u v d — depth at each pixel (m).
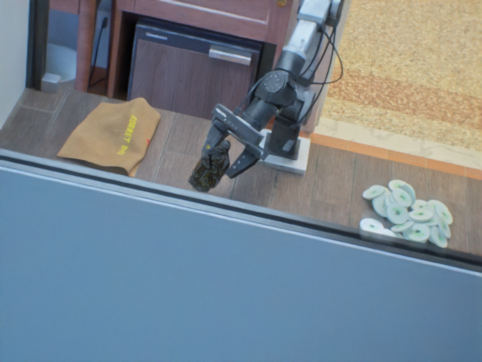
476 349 1.549
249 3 3.153
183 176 2.478
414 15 4.895
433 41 4.725
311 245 1.477
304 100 2.493
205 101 3.406
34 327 1.661
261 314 1.572
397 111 4.212
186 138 2.601
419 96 4.330
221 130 2.303
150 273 1.555
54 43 3.931
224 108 2.249
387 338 1.563
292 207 2.453
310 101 2.487
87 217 1.507
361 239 1.497
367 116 4.145
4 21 2.329
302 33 2.330
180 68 3.345
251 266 1.518
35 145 2.478
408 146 4.025
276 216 1.495
